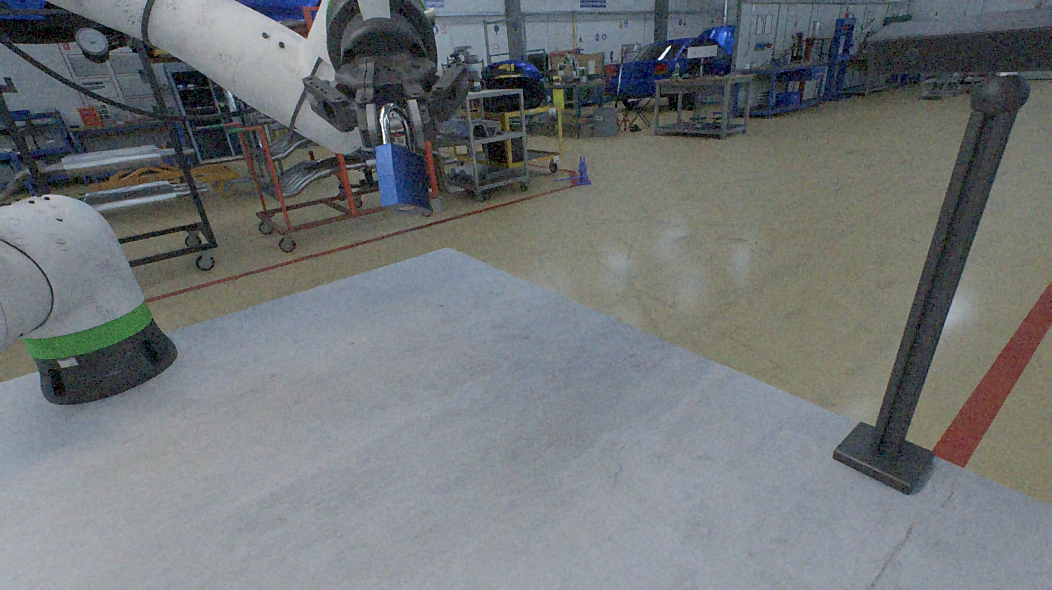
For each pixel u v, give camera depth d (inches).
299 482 18.88
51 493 19.37
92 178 319.63
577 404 21.89
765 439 19.05
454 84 15.12
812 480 17.10
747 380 22.52
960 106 333.48
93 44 190.32
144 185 143.93
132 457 20.95
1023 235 121.33
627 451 19.04
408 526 16.65
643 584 14.19
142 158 127.35
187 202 238.66
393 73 15.48
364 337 29.12
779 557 14.62
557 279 118.78
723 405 21.06
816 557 14.53
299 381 25.33
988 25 11.82
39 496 19.27
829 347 83.53
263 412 23.14
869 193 164.11
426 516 16.97
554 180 220.04
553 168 234.59
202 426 22.53
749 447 18.74
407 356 26.76
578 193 194.88
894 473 16.52
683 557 14.86
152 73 122.11
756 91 381.22
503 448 19.71
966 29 12.13
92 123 325.18
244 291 127.35
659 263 122.98
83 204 24.92
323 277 132.15
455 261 39.64
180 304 122.73
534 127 414.95
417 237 158.32
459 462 19.19
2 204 23.01
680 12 645.03
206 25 20.56
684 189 187.77
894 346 82.32
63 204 23.95
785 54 382.09
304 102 22.19
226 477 19.43
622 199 181.45
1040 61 11.22
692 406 21.16
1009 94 11.85
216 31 20.67
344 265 139.51
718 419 20.29
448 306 32.10
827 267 113.08
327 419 22.29
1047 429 62.92
